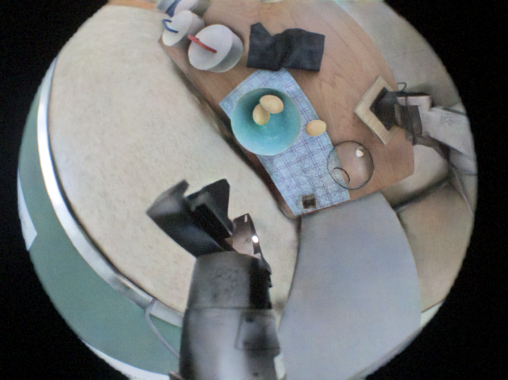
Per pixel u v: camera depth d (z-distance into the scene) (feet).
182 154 0.839
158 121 0.744
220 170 1.079
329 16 0.307
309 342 0.478
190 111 1.024
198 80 1.119
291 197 1.515
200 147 0.991
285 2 0.334
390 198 2.786
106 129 0.430
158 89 0.789
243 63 0.893
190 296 0.170
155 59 0.796
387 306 0.307
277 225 1.460
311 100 0.898
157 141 0.708
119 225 0.407
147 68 0.709
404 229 1.985
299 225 1.990
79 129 0.274
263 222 1.276
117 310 0.176
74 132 0.246
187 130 0.937
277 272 1.150
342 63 0.584
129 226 0.446
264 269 0.256
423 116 0.182
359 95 0.677
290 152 1.232
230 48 0.567
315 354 0.322
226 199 0.409
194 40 0.464
